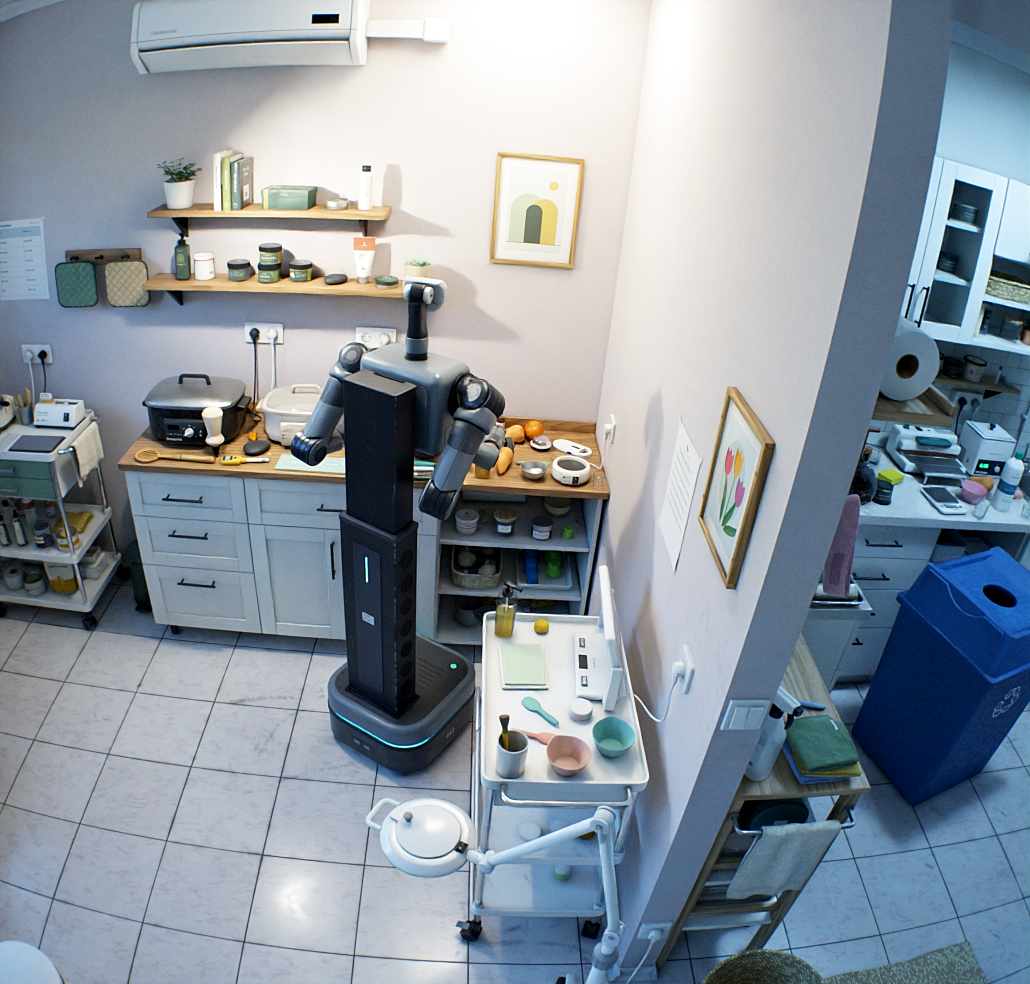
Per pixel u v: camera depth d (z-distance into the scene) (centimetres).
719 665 144.4
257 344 288.0
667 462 194.7
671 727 173.2
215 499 269.7
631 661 220.0
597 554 289.1
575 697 193.5
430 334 288.9
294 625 298.7
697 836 162.1
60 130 239.3
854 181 96.6
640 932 183.1
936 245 241.7
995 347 263.2
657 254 216.1
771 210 128.3
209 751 257.2
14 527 281.7
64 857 205.7
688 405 178.1
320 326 285.6
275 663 300.8
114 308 277.2
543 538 288.5
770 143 128.2
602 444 293.0
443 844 140.6
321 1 209.5
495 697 191.2
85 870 203.7
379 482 211.9
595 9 230.9
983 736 245.1
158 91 236.7
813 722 168.3
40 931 177.8
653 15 226.7
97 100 235.4
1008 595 242.9
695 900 179.9
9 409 276.6
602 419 296.1
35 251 262.3
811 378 111.2
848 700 307.7
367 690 253.7
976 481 291.5
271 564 284.5
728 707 139.9
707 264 166.8
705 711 150.1
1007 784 264.0
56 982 130.8
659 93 217.9
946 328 257.5
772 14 123.4
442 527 291.1
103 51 225.9
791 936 210.3
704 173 170.2
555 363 296.3
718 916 191.2
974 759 255.3
